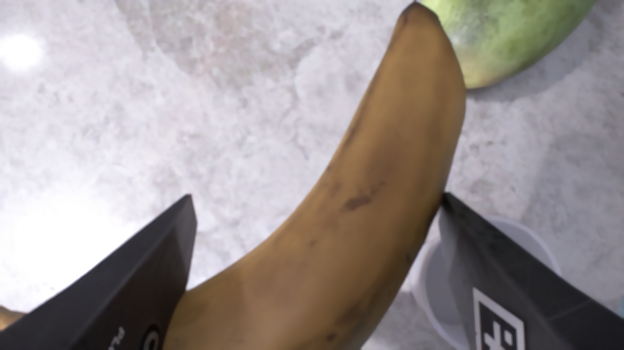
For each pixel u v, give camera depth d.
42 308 0.075
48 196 0.268
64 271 0.260
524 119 0.271
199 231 0.263
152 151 0.272
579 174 0.265
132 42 0.284
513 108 0.273
